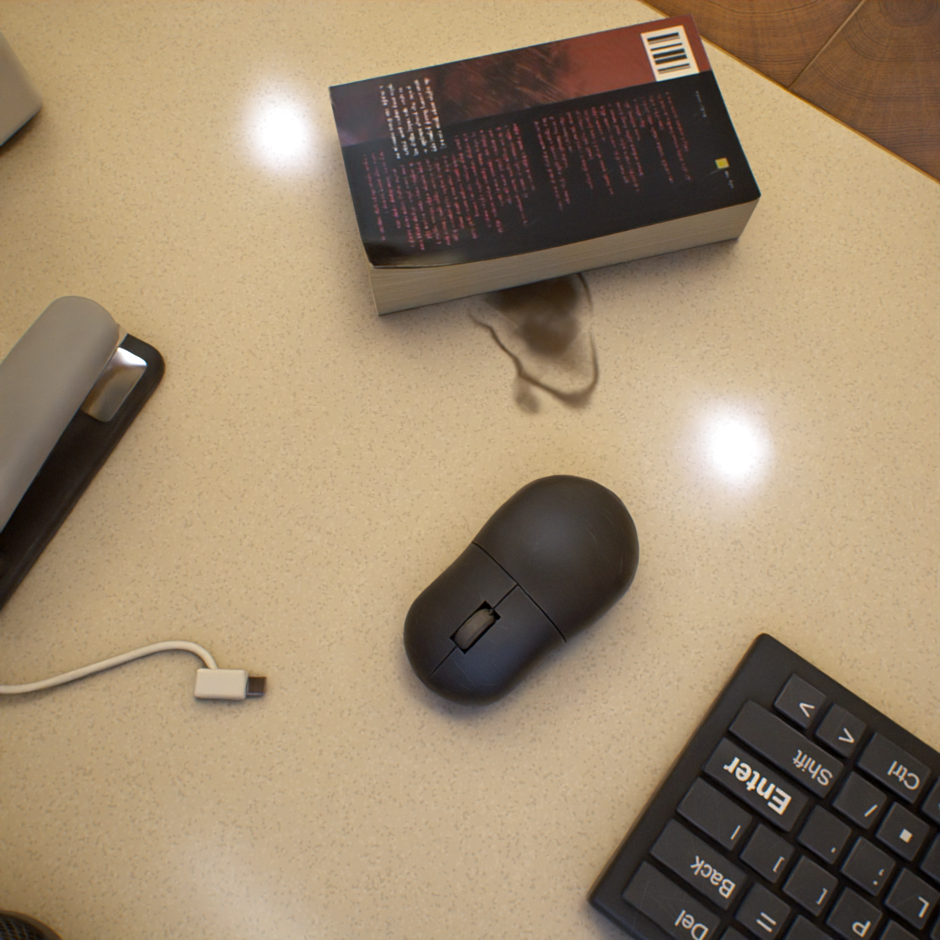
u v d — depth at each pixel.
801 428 0.473
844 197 0.510
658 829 0.405
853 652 0.440
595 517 0.427
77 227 0.513
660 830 0.405
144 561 0.459
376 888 0.414
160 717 0.437
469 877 0.415
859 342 0.486
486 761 0.429
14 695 0.441
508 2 0.552
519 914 0.410
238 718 0.436
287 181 0.519
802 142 0.521
